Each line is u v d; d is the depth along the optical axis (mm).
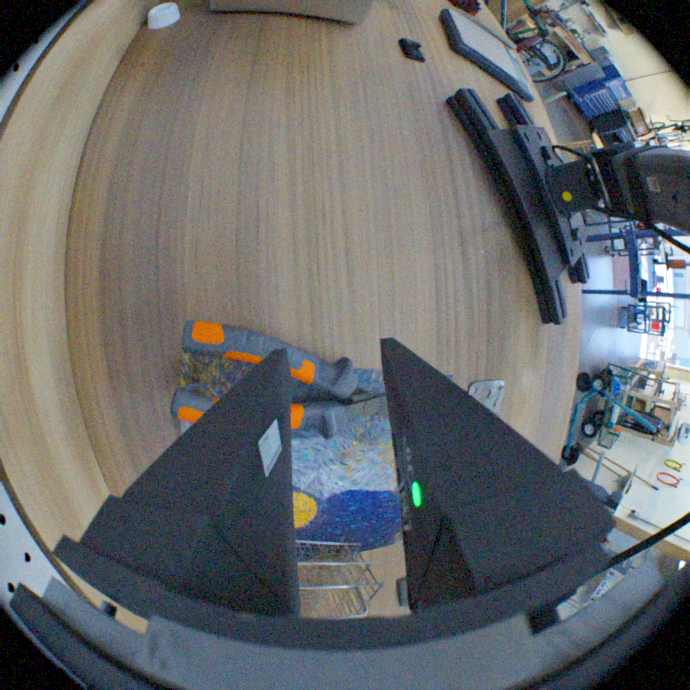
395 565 271
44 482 78
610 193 154
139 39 92
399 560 272
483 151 230
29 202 70
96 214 130
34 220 80
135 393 159
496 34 231
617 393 1953
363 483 229
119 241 142
